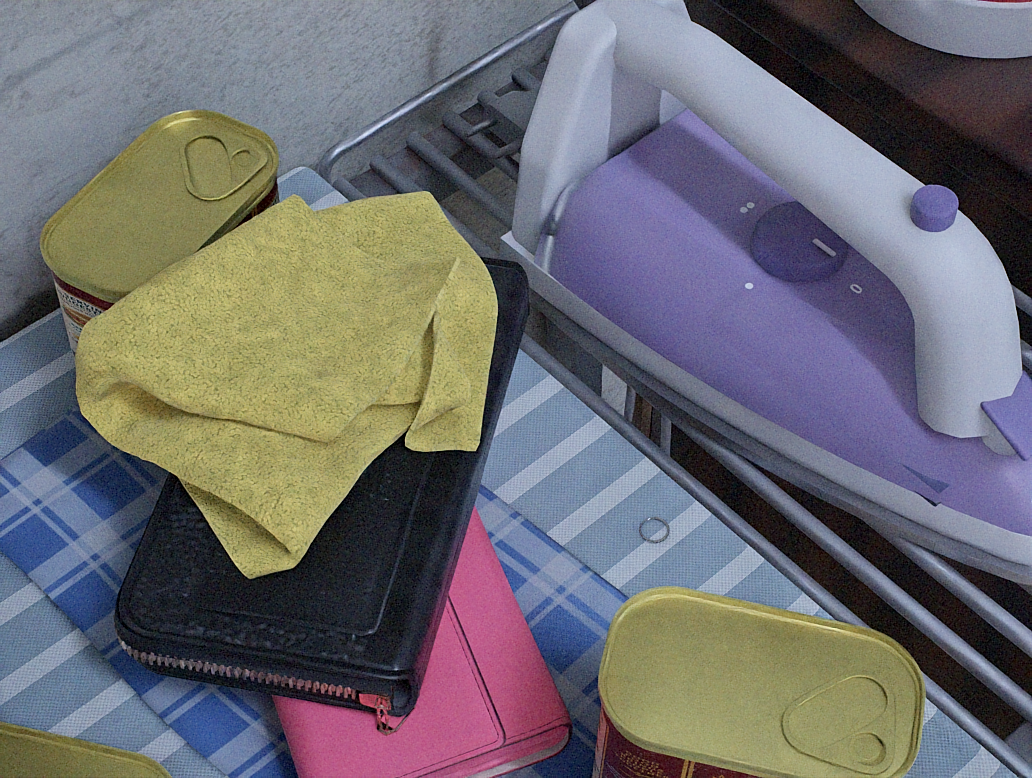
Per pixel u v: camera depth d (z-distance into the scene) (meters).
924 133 0.921
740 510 1.276
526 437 0.788
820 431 0.775
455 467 0.711
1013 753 0.727
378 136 0.945
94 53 0.785
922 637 1.186
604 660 0.623
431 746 0.671
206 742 0.699
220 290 0.721
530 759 0.693
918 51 0.932
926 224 0.702
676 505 0.767
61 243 0.738
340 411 0.696
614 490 0.771
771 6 0.959
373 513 0.697
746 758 0.608
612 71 0.792
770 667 0.627
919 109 0.915
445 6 0.922
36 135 0.790
